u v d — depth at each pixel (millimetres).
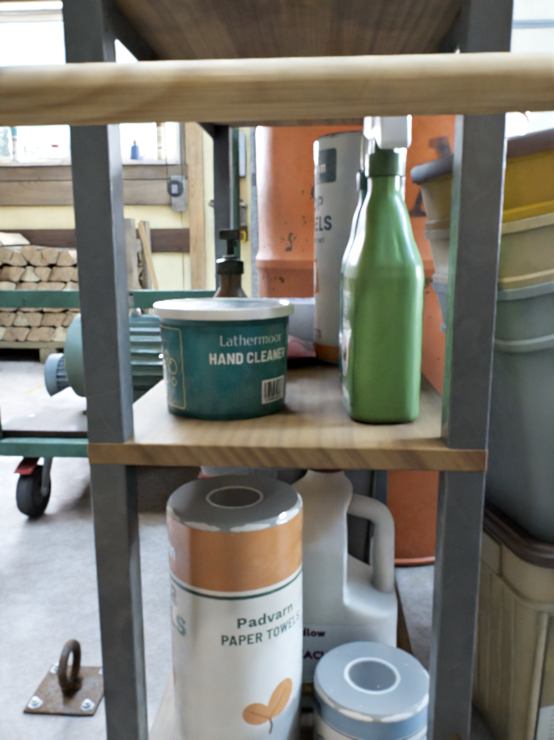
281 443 474
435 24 566
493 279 436
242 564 526
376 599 694
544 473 677
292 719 586
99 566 498
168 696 723
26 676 939
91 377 469
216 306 555
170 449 475
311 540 664
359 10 533
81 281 456
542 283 618
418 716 564
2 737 822
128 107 254
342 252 761
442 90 255
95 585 1195
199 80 250
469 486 465
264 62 254
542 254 616
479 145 421
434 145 1113
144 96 251
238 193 1308
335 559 661
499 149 420
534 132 586
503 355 665
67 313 3502
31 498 1450
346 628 675
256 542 526
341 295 645
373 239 506
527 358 642
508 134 1181
